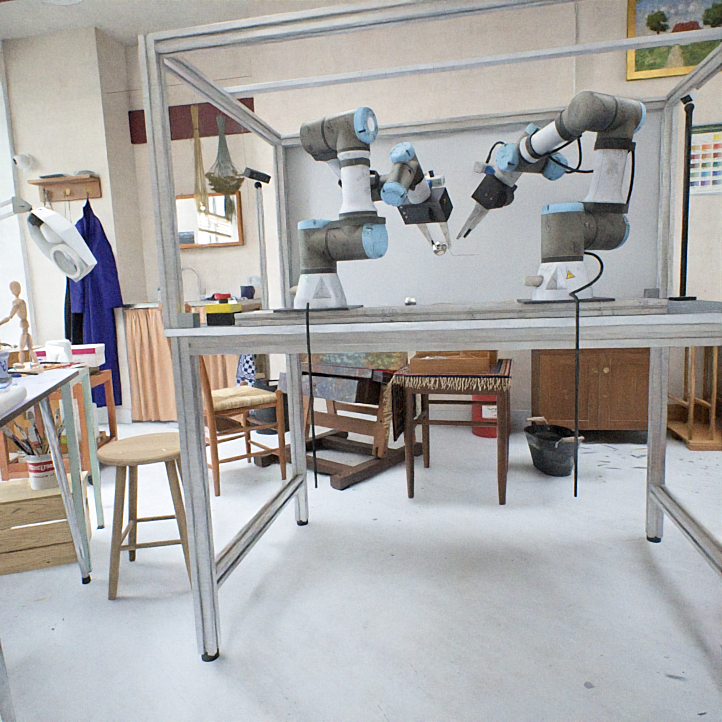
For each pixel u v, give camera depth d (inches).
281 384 121.43
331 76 61.07
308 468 115.02
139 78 165.94
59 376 65.05
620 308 44.54
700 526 63.52
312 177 82.86
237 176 164.44
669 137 71.75
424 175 56.70
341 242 48.10
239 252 167.56
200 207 155.28
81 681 54.59
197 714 49.67
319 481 108.90
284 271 84.47
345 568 74.55
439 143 78.62
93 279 157.85
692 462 110.97
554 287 46.27
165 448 70.54
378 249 47.83
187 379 52.73
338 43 139.35
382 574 72.59
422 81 136.86
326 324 48.91
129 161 166.99
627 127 45.56
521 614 62.60
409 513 91.75
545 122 75.35
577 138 47.17
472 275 80.22
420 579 70.97
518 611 63.20
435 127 76.94
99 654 58.63
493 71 133.53
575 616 61.82
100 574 75.67
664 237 73.15
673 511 68.47
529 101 132.96
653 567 71.54
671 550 75.77
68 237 47.46
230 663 56.34
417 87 137.27
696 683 50.93
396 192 52.36
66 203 160.77
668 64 126.03
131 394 164.92
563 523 85.58
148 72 49.22
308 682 53.14
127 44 163.68
